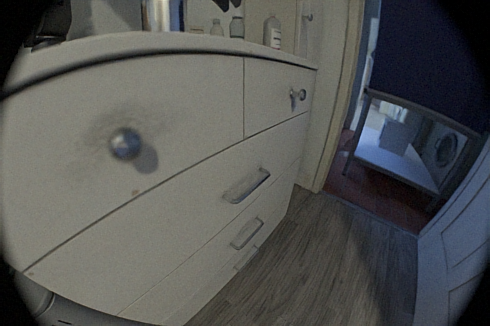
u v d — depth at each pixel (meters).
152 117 0.145
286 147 0.480
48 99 0.060
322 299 0.543
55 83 0.060
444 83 0.467
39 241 0.071
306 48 0.539
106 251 0.142
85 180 0.107
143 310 0.225
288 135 0.457
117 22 0.242
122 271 0.168
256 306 0.543
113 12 0.217
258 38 0.556
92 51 0.069
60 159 0.083
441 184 0.977
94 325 0.172
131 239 0.171
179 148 0.189
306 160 1.080
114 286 0.159
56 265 0.087
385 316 0.403
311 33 0.522
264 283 0.631
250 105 0.266
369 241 0.763
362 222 0.887
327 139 0.893
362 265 0.648
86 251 0.119
